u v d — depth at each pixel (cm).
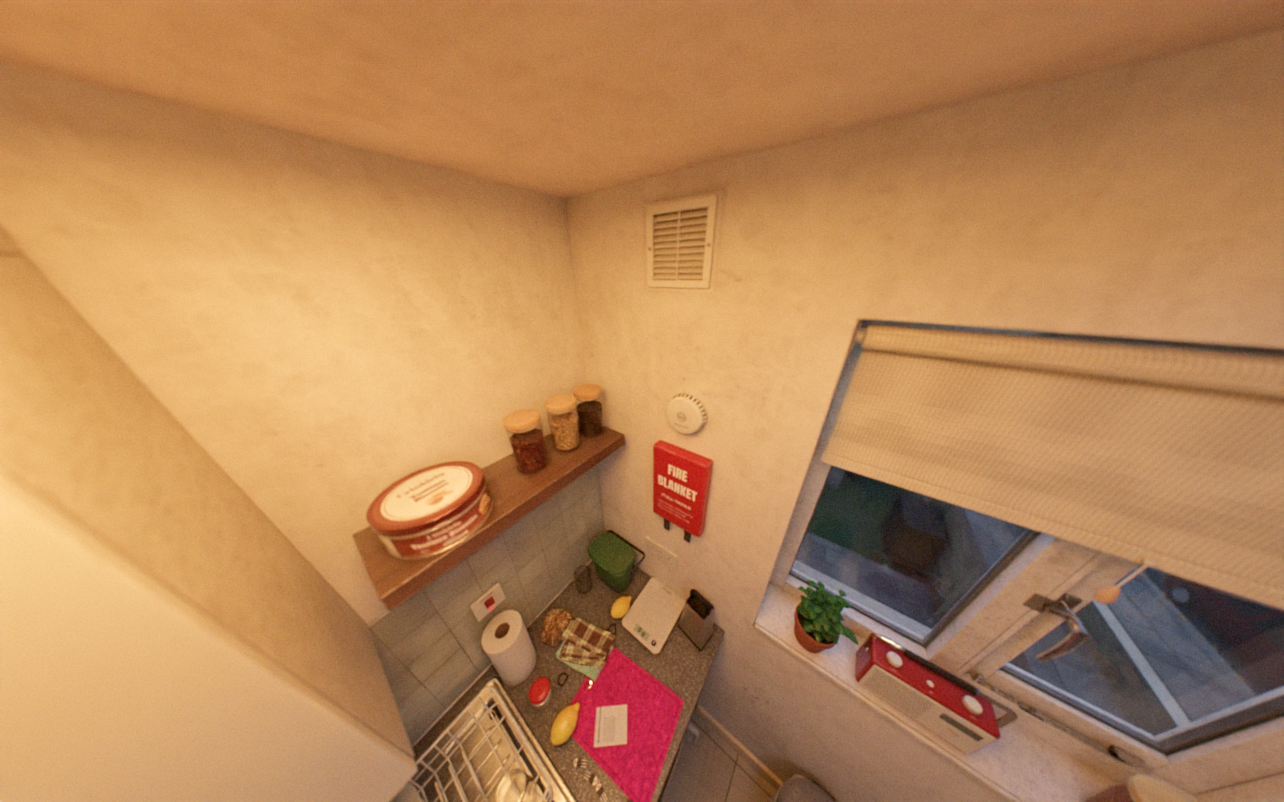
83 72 25.4
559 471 69.1
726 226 50.2
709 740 132.3
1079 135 27.6
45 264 27.3
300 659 30.0
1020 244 32.1
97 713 18.6
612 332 77.4
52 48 22.6
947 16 20.4
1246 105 22.7
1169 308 28.1
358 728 33.0
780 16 20.5
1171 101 24.4
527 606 97.8
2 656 15.7
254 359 38.8
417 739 75.7
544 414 82.5
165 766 21.6
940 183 34.0
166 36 21.7
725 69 25.9
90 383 24.8
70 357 24.4
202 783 23.4
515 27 21.3
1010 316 34.6
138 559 19.4
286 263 38.9
